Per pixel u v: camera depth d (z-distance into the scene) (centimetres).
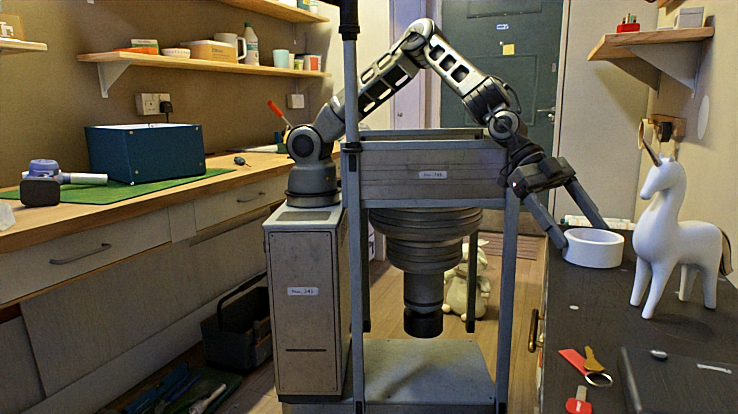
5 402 140.2
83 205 114.7
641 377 43.1
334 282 123.1
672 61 105.3
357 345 121.2
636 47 107.4
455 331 214.4
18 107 144.4
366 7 281.8
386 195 113.3
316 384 130.4
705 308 63.4
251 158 204.0
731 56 83.9
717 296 67.0
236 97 241.8
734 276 75.4
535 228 355.4
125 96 179.7
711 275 61.3
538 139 340.2
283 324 126.4
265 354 188.1
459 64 105.5
